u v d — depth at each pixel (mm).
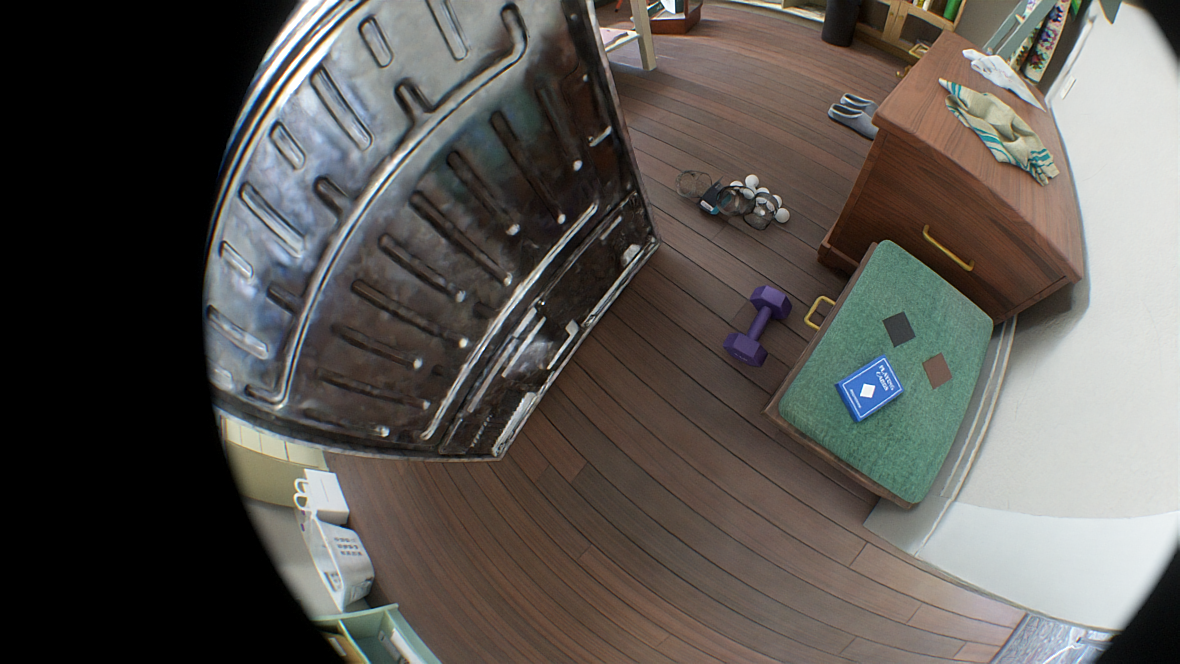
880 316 489
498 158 327
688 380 755
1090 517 121
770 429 707
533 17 233
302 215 102
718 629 503
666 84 1254
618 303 835
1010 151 379
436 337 357
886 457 403
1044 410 326
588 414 722
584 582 548
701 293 842
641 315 821
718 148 1057
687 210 948
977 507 331
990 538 257
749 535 610
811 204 953
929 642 409
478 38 196
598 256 662
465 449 508
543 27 255
